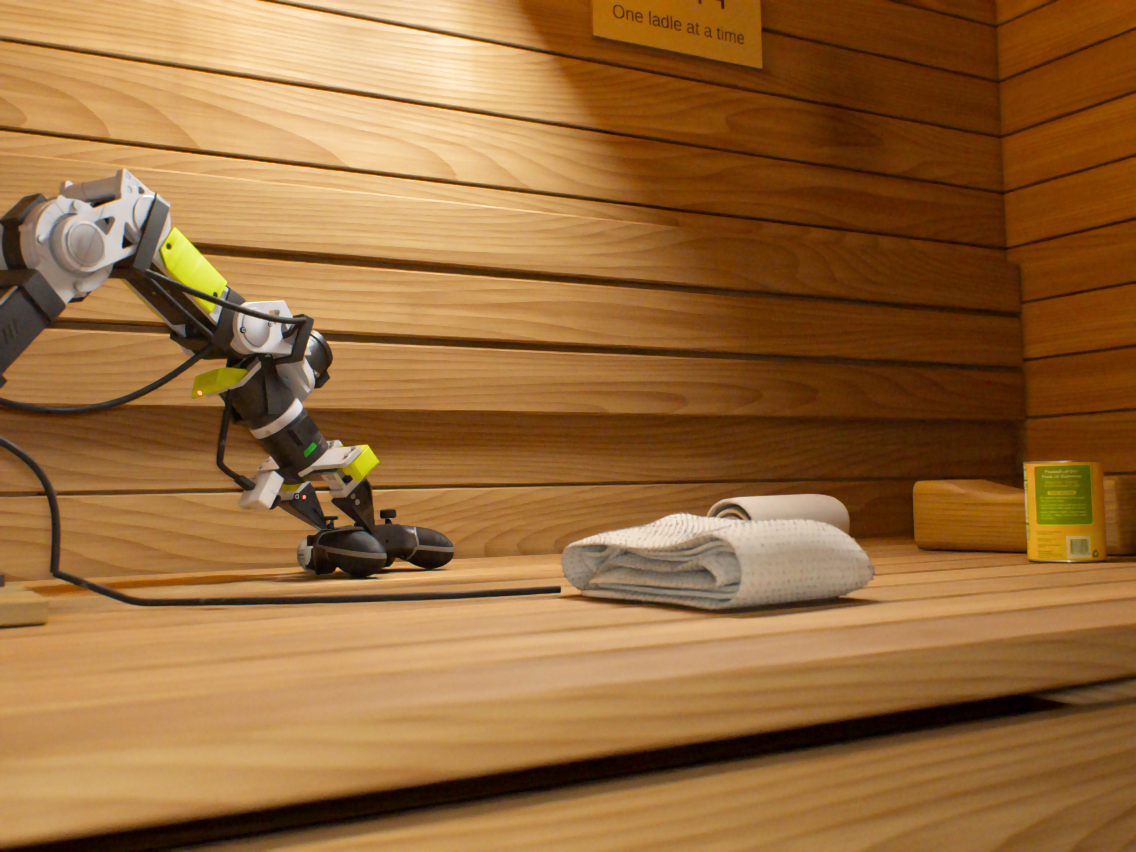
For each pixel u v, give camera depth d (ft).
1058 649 2.106
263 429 3.815
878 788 1.856
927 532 4.727
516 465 5.091
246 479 3.769
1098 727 2.121
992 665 2.021
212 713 1.492
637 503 5.384
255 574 4.195
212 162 4.528
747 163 5.822
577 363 5.159
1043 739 2.048
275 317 3.580
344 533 3.877
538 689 1.621
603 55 5.443
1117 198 6.088
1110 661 2.173
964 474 6.435
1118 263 6.079
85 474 4.236
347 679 1.784
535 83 5.255
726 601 2.624
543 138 5.258
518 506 5.084
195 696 1.623
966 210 6.571
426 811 4.793
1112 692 2.702
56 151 4.255
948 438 6.392
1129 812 2.149
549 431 5.181
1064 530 3.859
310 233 4.601
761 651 1.948
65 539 4.190
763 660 1.846
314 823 4.599
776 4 5.979
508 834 1.538
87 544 4.225
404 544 4.139
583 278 5.249
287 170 4.672
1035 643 2.077
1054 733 2.063
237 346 3.646
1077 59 6.306
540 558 4.776
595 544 2.918
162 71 4.457
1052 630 2.140
